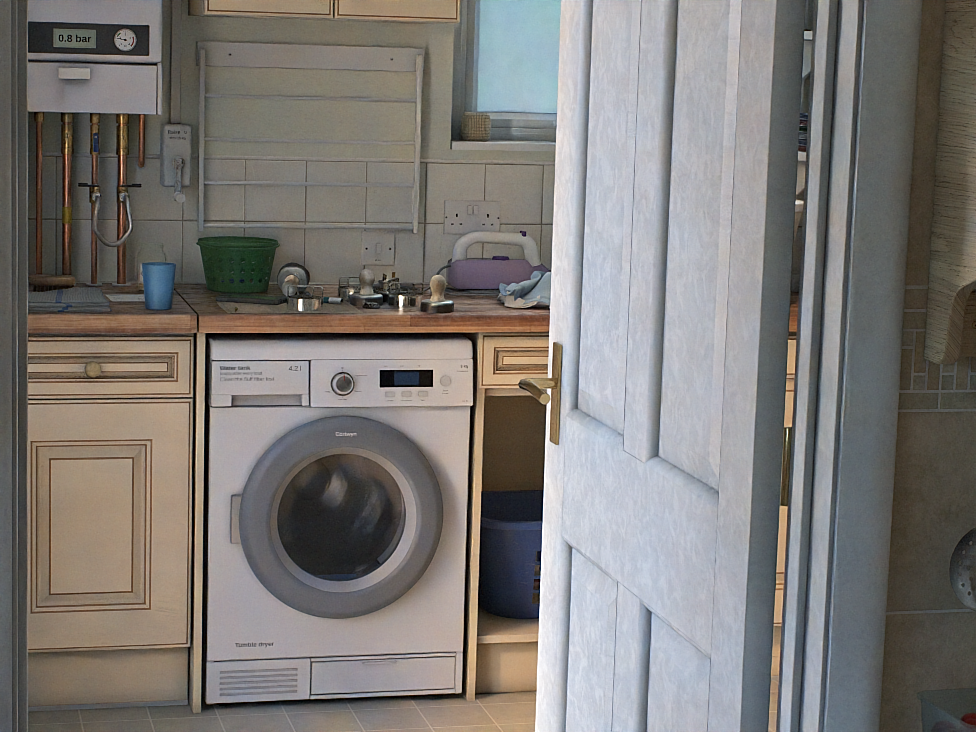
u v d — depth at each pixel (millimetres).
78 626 4818
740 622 2486
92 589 4815
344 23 5341
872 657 2360
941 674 2403
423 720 4903
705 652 2602
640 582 2840
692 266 2648
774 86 2384
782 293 2423
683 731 2690
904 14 2257
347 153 5392
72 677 4894
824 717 2373
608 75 2973
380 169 5419
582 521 3093
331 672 4974
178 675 4952
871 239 2291
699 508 2618
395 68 5366
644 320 2817
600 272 3015
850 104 2281
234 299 4962
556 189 3211
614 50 2946
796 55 2385
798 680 2417
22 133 2125
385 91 5391
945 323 2285
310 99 5314
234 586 4886
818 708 2374
